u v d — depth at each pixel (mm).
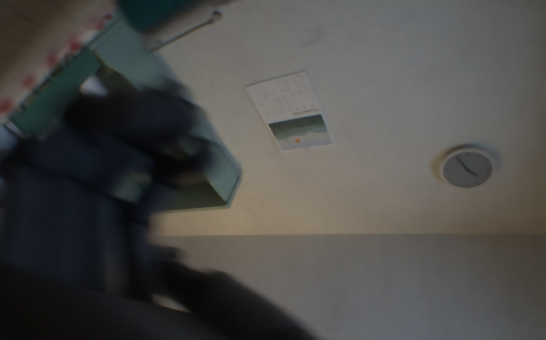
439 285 1642
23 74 162
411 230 1868
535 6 685
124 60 1230
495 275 1504
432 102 1145
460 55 939
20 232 61
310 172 1750
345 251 2059
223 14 1111
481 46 878
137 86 76
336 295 1922
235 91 1435
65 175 91
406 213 1760
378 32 992
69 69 865
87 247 98
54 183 79
